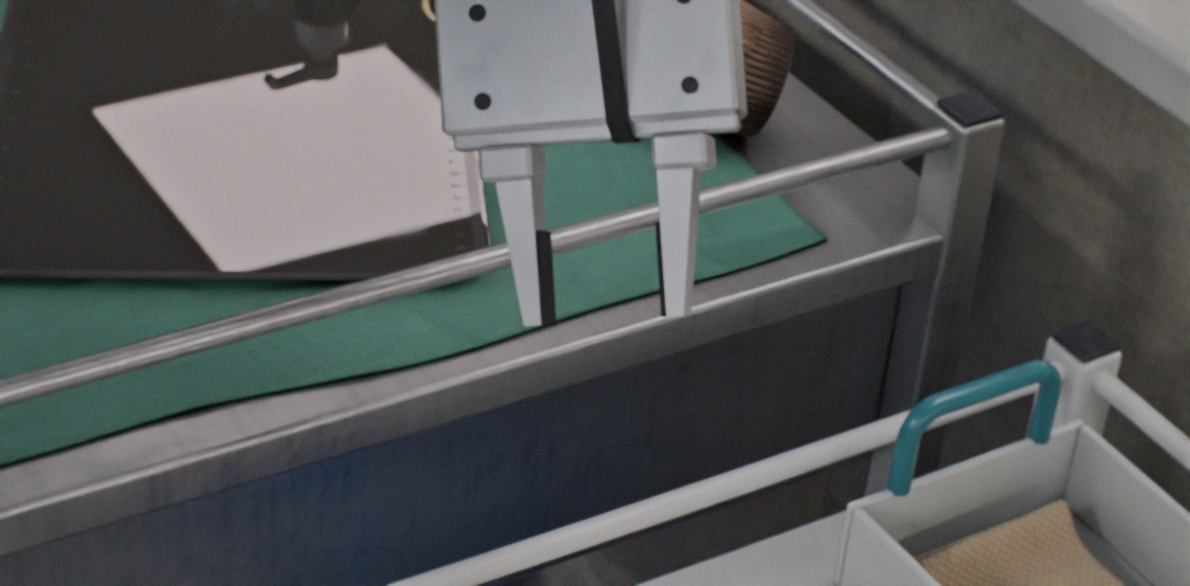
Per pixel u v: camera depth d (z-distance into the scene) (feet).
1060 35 3.543
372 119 3.616
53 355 3.104
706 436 3.582
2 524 2.856
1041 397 3.106
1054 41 3.704
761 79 3.581
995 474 3.132
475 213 3.417
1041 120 3.779
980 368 4.075
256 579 3.241
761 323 3.398
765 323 3.403
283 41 3.801
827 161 3.342
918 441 2.990
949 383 3.695
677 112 2.683
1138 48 3.397
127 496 2.940
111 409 3.021
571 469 3.462
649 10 2.688
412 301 3.268
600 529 2.972
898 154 3.397
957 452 4.190
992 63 3.851
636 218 3.191
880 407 3.764
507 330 3.228
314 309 2.974
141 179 3.429
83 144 3.498
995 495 3.157
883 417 3.759
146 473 2.940
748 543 4.890
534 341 3.221
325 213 3.389
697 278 3.364
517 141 2.750
